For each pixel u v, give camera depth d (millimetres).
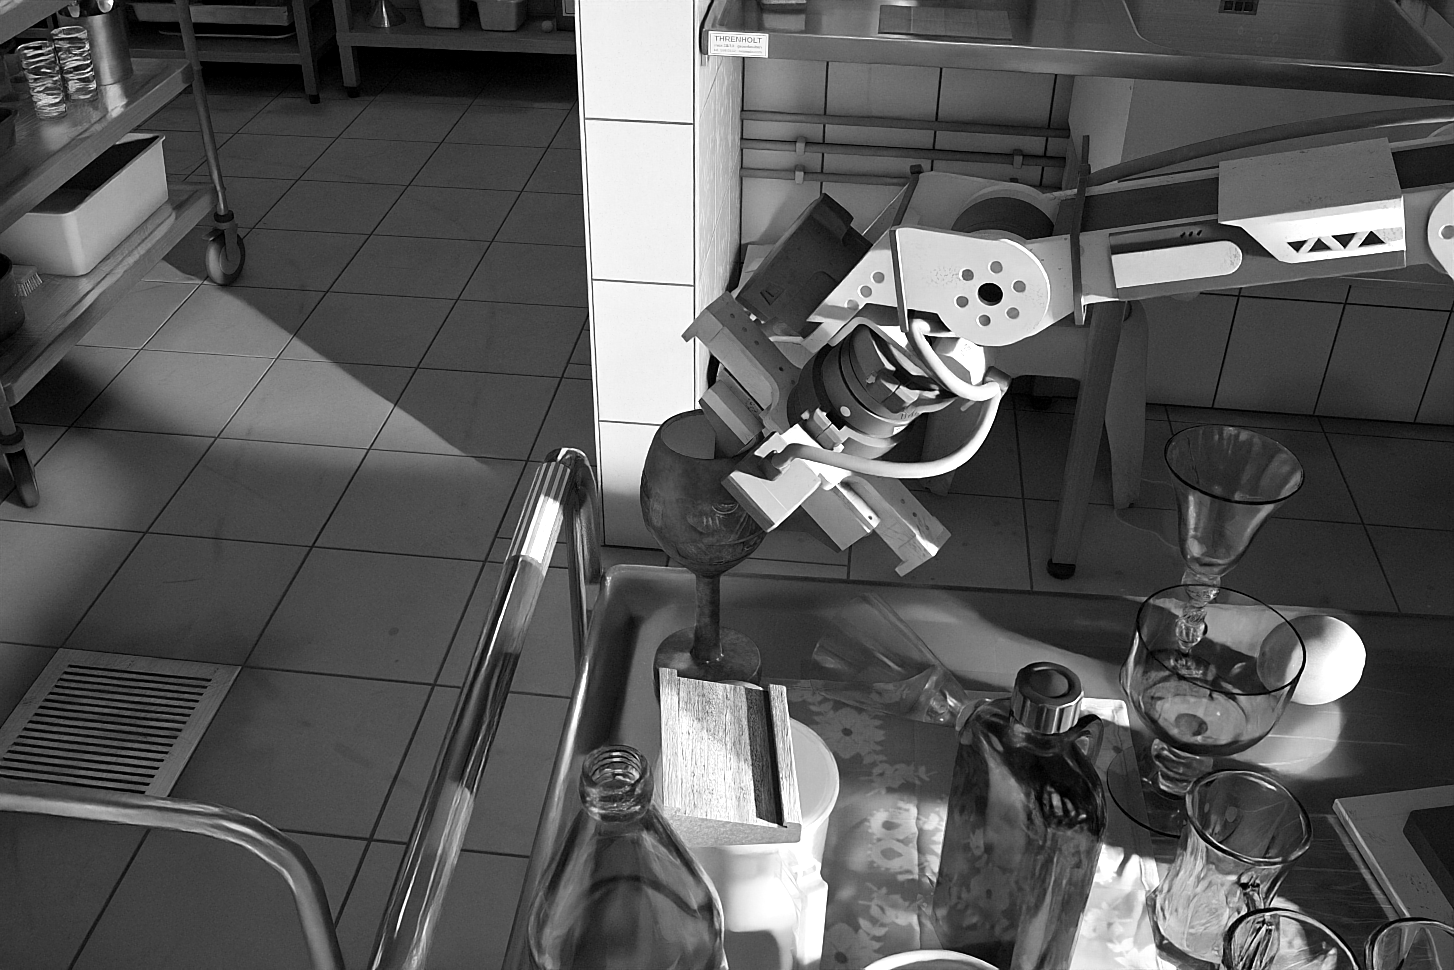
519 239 3354
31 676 2088
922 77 2452
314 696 2065
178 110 4065
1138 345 2362
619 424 2229
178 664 2116
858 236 700
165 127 3952
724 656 943
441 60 4441
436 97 4159
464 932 1725
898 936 781
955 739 907
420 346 2925
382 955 593
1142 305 2442
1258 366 2697
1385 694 946
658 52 1877
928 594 1018
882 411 715
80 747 1971
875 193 2587
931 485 2507
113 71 2747
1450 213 566
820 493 785
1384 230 577
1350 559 2366
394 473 2542
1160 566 2345
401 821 1871
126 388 2776
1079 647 984
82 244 2635
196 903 1752
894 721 920
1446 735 914
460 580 2293
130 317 3019
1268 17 2173
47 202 2941
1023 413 2737
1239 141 648
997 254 635
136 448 2600
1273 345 2668
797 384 769
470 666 743
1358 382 2691
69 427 2660
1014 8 1973
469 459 2582
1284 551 2382
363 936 1717
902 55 1836
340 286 3146
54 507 2443
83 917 1730
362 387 2787
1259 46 2200
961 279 647
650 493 852
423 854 633
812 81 2479
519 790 1920
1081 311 642
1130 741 907
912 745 902
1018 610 1008
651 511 855
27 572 2293
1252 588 2299
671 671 712
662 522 850
